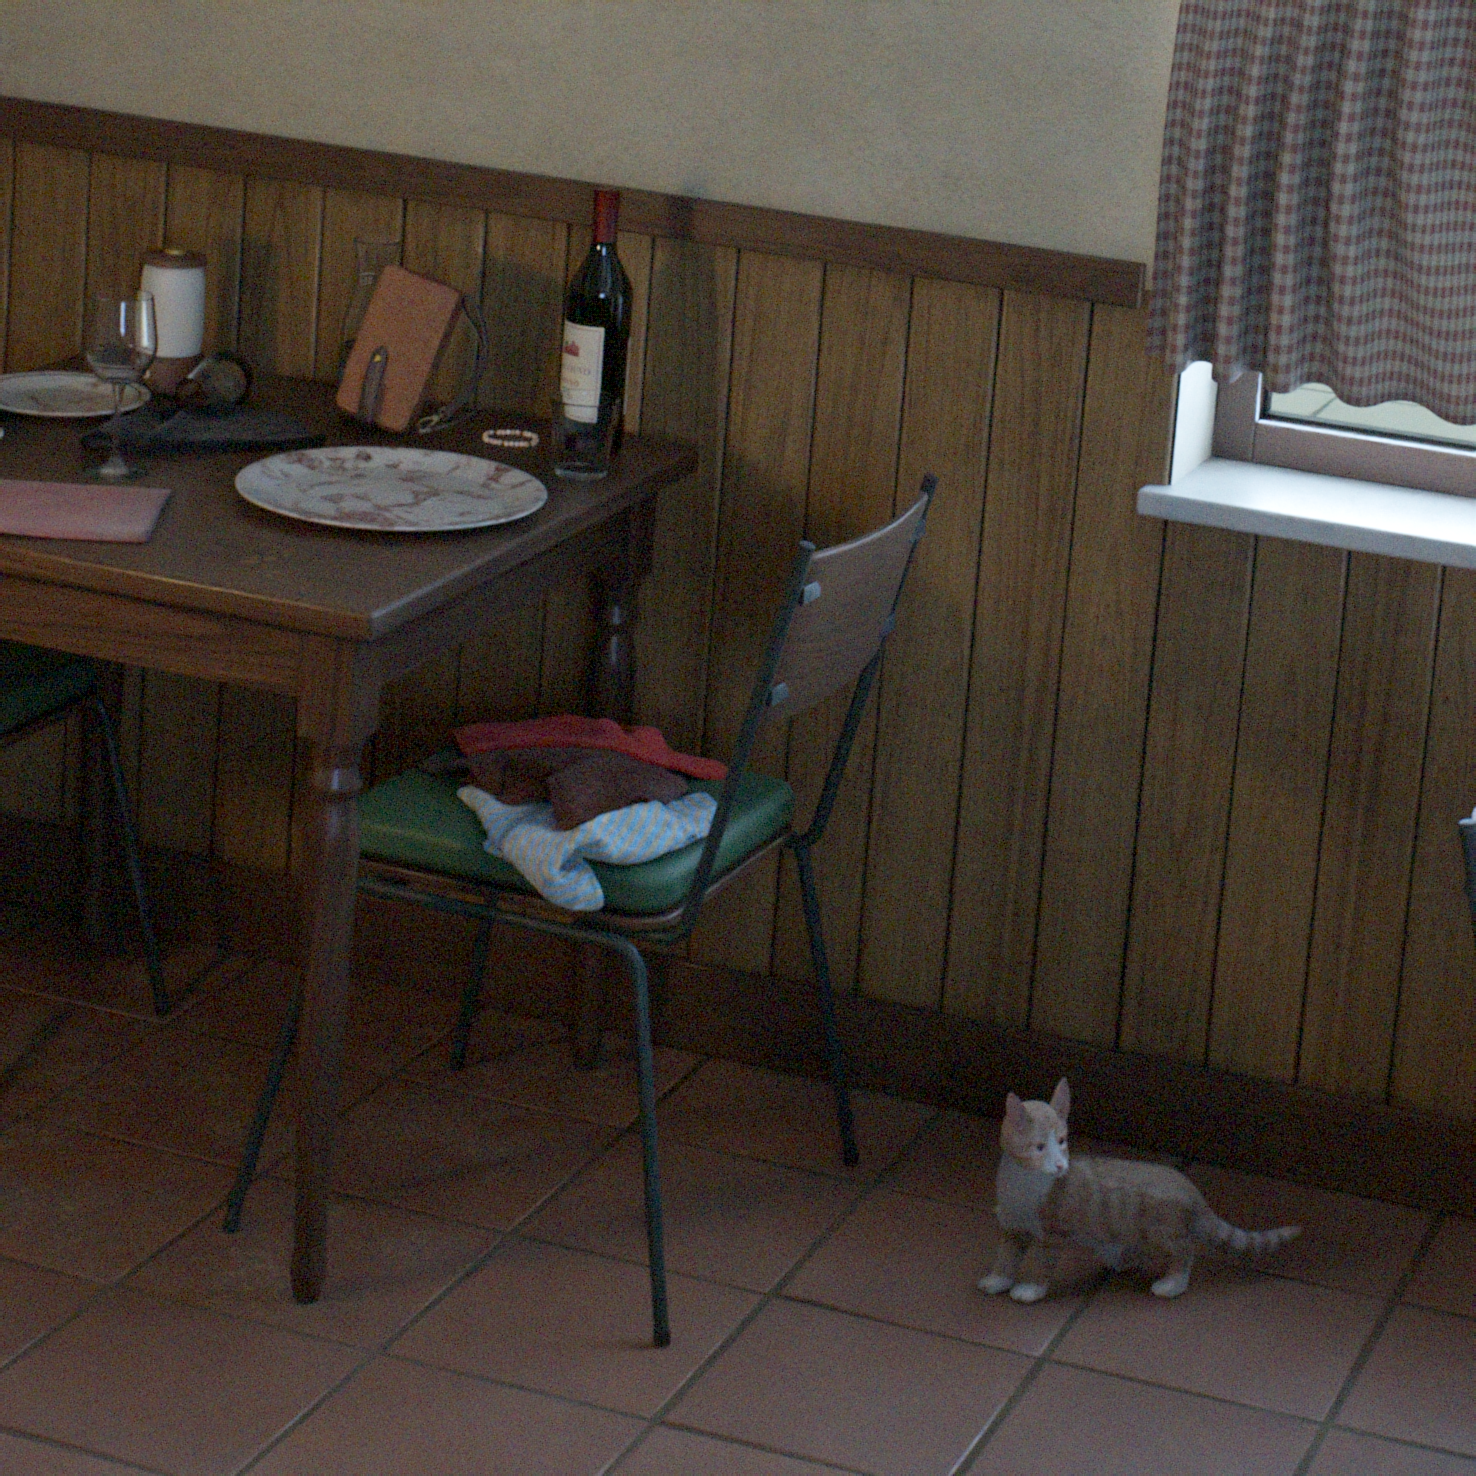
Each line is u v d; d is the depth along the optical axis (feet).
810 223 14.368
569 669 14.986
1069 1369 12.677
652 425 14.747
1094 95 14.036
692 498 14.735
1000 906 14.557
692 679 14.831
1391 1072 14.183
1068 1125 14.535
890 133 14.296
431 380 14.295
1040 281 14.120
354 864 12.404
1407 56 13.452
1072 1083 14.508
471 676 15.122
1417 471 14.407
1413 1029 14.116
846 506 14.544
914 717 14.565
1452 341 13.559
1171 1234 13.225
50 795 15.793
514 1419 12.011
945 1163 14.187
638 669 14.896
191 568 12.342
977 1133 14.477
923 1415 12.278
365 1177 13.625
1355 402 13.678
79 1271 12.723
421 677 15.192
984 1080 14.617
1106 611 14.277
